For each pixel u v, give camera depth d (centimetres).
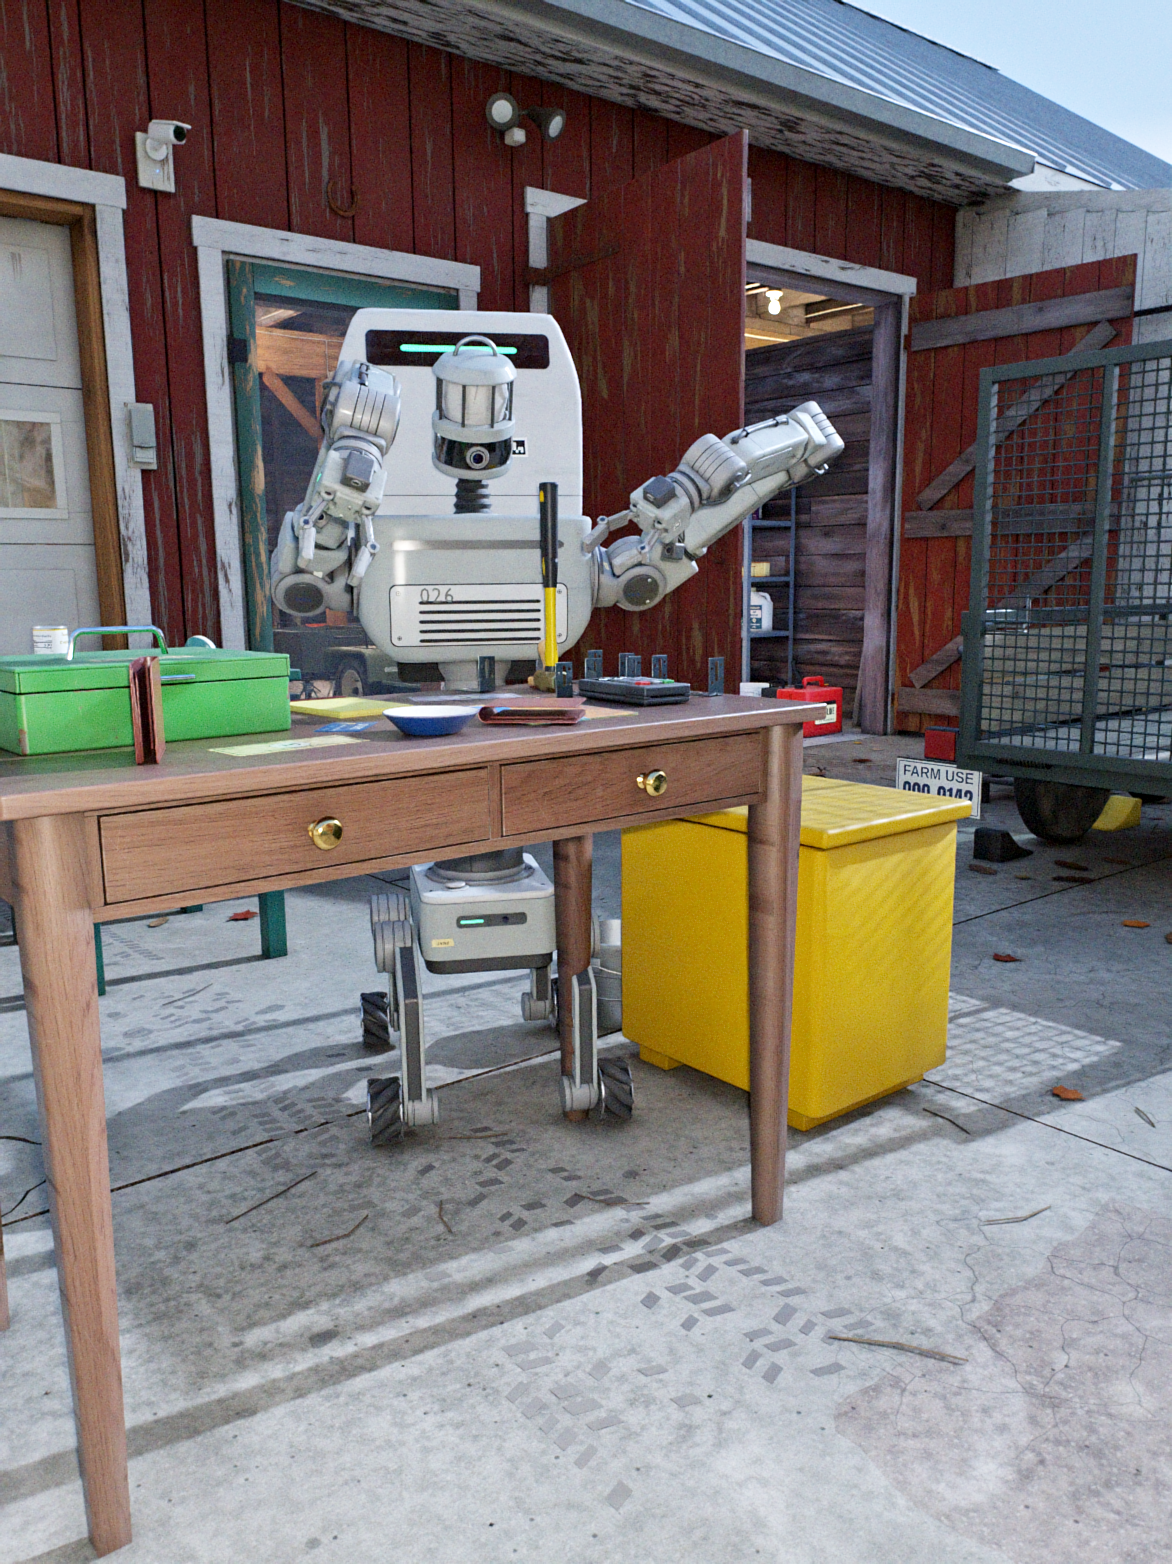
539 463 219.9
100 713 125.8
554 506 180.3
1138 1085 222.7
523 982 283.2
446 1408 138.1
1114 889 360.0
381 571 198.8
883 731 707.4
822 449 195.5
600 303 486.6
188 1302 158.9
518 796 137.6
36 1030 108.1
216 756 120.4
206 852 115.2
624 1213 179.9
